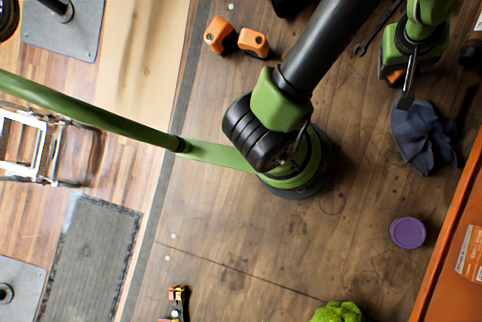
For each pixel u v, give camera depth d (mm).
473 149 408
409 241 526
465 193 408
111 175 1676
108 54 1630
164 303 658
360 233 577
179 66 1568
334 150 577
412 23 371
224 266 631
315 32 219
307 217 594
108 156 1672
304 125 272
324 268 594
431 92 542
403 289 570
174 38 1562
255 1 587
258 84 261
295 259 603
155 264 657
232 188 617
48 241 1765
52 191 1742
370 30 554
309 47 225
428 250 558
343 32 216
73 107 312
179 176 636
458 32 530
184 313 652
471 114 533
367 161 567
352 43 560
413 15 349
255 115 277
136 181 1652
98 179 1690
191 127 625
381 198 567
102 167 1682
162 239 651
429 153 496
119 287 1702
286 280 608
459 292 417
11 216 1793
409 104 424
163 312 660
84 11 1635
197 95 618
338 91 569
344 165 575
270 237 609
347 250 584
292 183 452
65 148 1712
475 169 405
